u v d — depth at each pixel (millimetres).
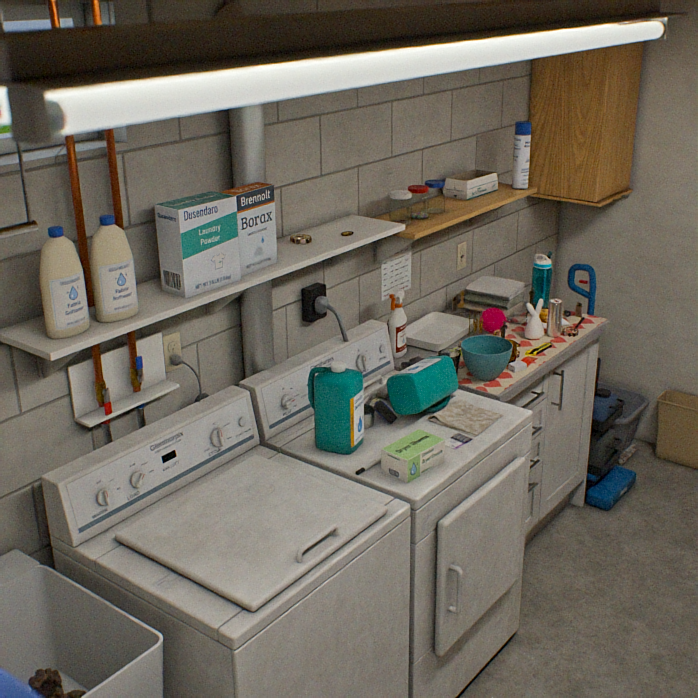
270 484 2589
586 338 3693
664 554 3868
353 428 2774
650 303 4548
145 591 2204
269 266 2739
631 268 4553
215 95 774
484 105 3878
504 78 3961
